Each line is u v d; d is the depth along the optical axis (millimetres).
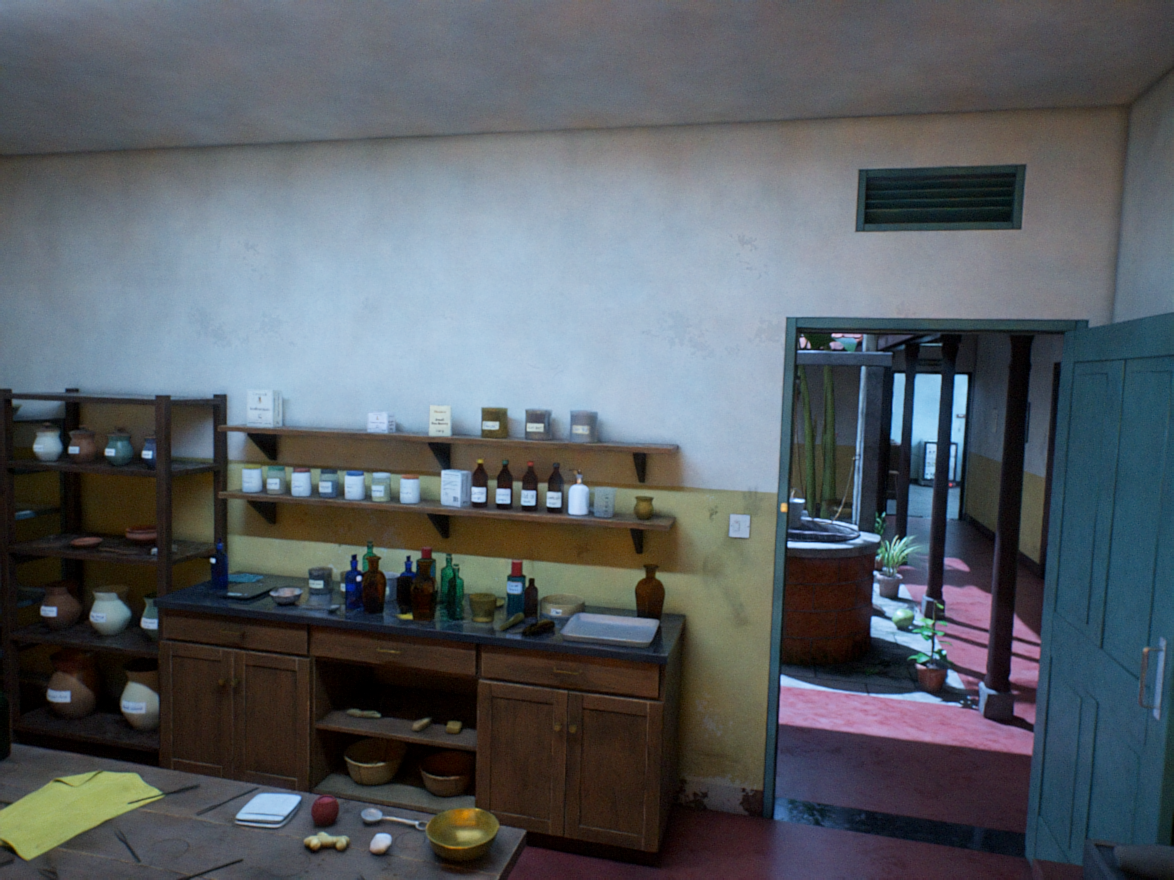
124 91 3133
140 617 4144
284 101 3193
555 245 3503
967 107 3028
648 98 3035
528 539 3624
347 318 3763
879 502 10515
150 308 4017
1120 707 2429
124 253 4031
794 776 3830
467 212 3588
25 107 3365
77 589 4194
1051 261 3050
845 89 2883
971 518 11208
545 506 3595
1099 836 2539
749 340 3335
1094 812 2585
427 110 3249
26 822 1837
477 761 3179
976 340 11372
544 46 2589
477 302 3606
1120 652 2465
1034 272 3066
